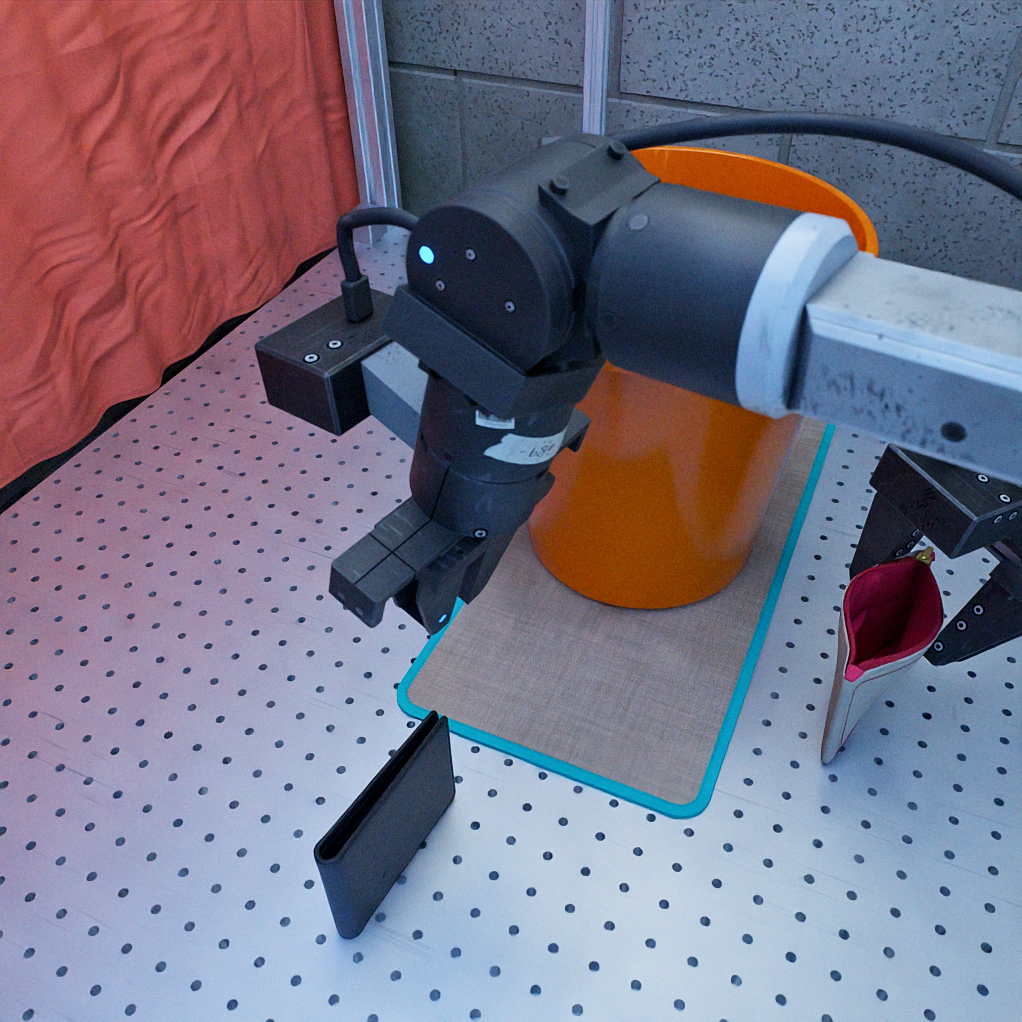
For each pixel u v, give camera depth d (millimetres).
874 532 633
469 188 290
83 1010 523
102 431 1061
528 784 624
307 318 415
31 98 762
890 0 916
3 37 728
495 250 278
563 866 581
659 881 573
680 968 535
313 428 917
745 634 711
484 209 275
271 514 826
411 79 1184
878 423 251
